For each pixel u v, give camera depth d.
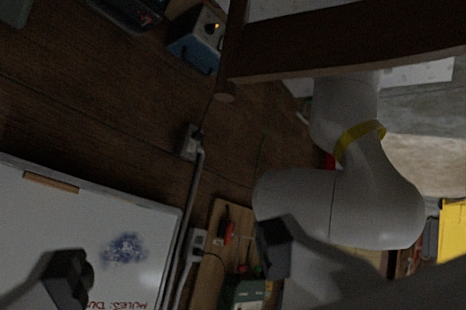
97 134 0.667
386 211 0.301
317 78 0.434
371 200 0.312
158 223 0.777
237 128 1.091
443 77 0.500
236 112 1.092
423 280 0.051
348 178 0.340
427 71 0.499
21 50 0.530
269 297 1.120
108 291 0.642
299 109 1.511
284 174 0.384
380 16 0.219
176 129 0.862
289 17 0.281
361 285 0.061
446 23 0.176
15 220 0.500
